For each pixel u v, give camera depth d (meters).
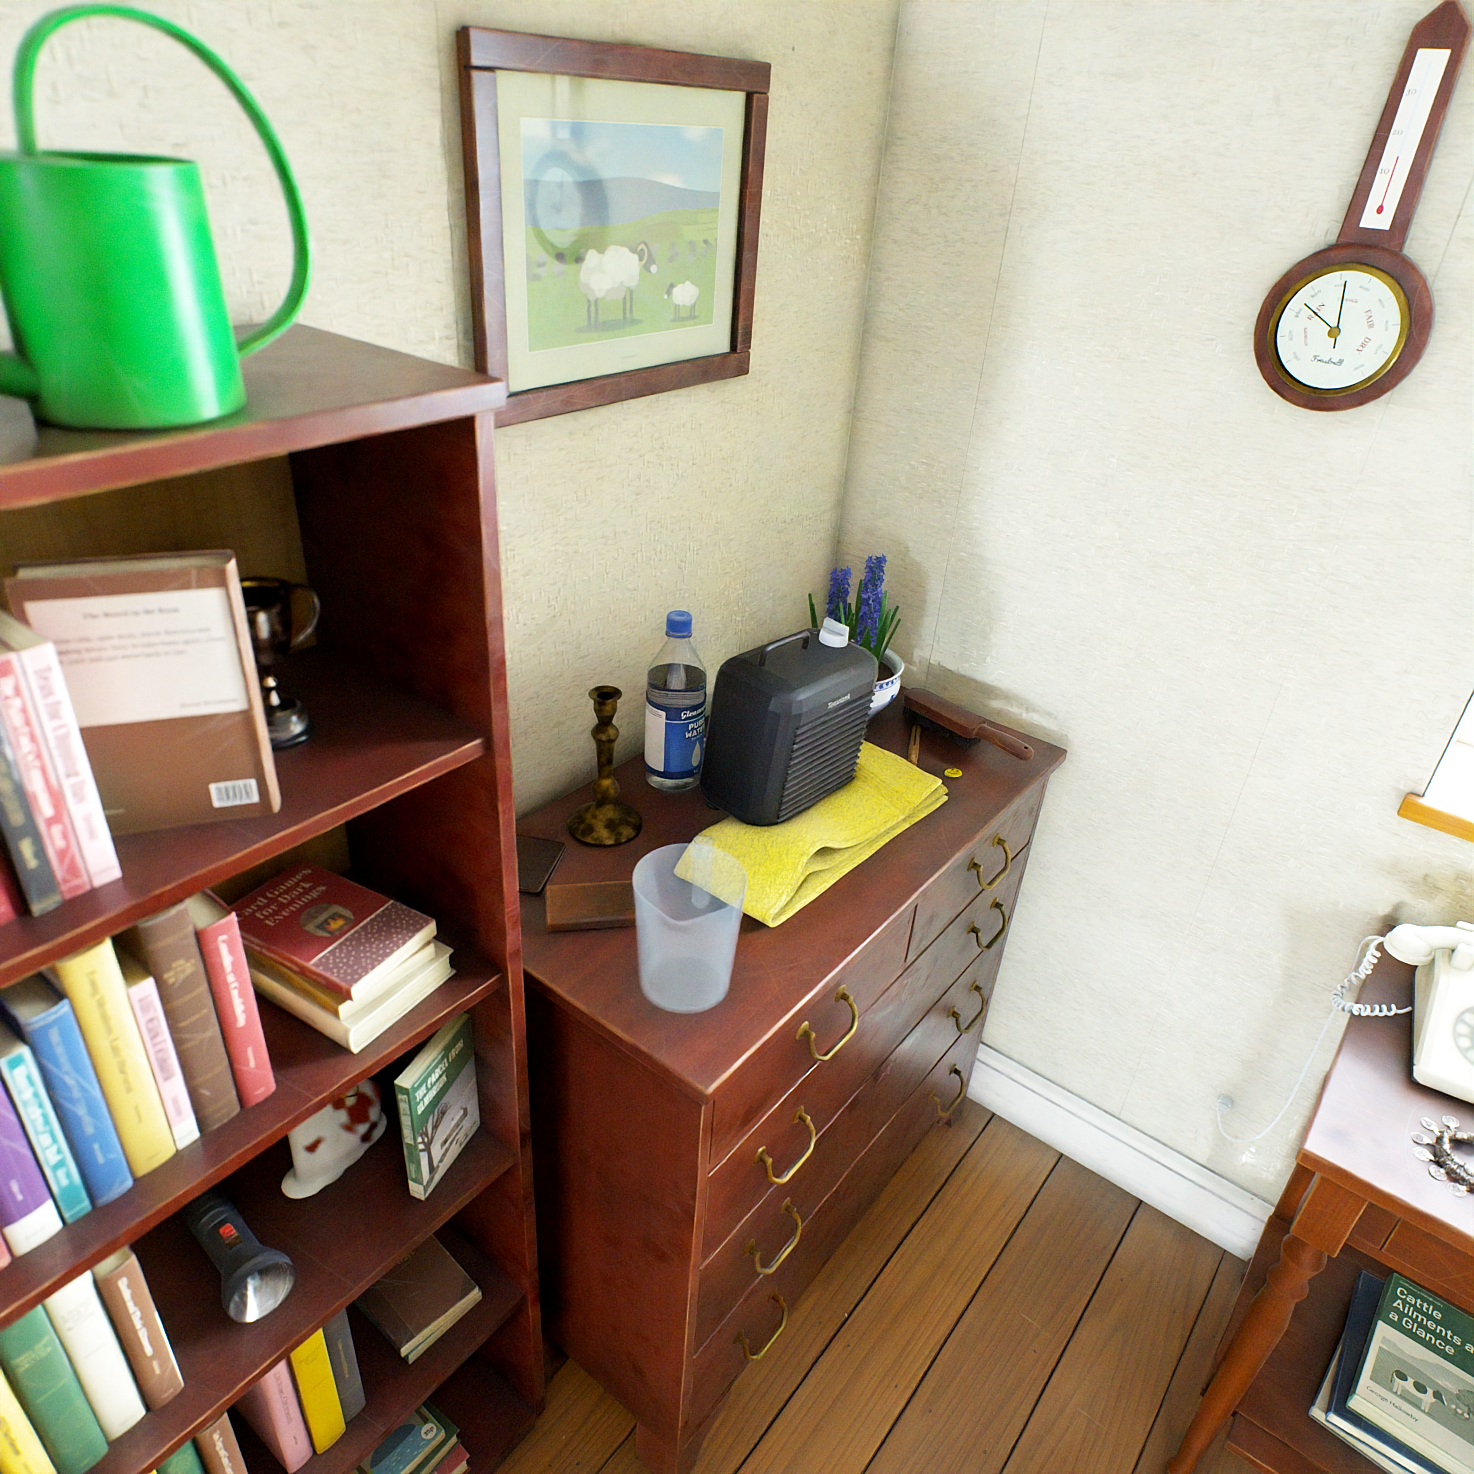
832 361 1.634
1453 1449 1.338
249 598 0.858
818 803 1.414
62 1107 0.761
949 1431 1.587
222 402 0.636
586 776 1.524
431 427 0.810
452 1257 1.349
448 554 0.858
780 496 1.657
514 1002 1.084
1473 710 1.523
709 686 1.695
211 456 0.623
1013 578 1.664
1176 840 1.659
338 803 0.819
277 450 0.654
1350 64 1.177
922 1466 1.543
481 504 0.809
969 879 1.537
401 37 0.922
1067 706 1.689
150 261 0.575
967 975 1.732
